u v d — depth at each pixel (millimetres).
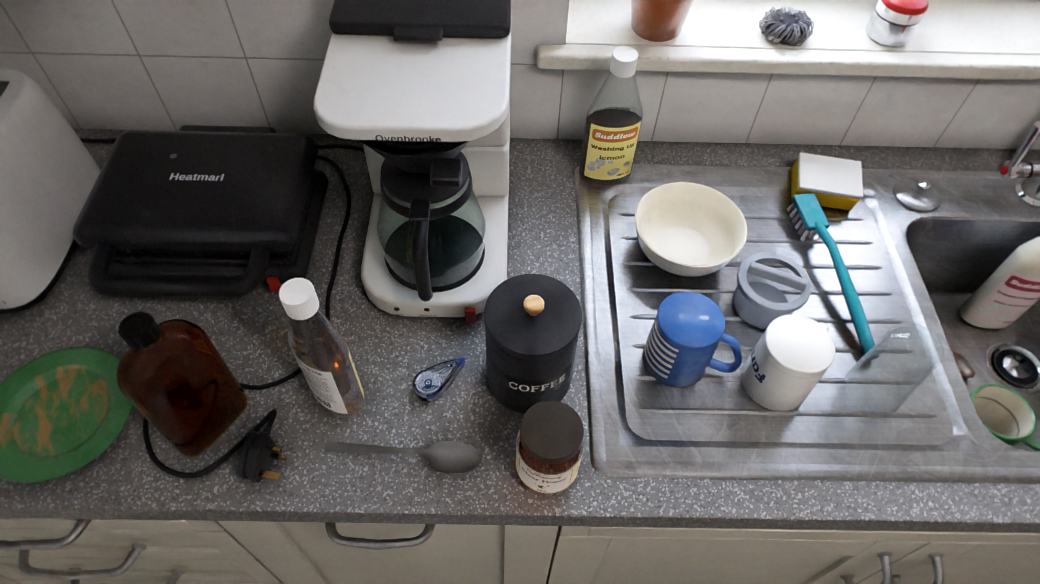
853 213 1029
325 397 781
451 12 731
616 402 836
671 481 783
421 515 761
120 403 809
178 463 783
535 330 728
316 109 664
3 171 817
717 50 960
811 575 1114
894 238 994
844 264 925
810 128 1078
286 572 1097
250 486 770
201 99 1043
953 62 956
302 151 915
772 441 818
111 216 841
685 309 806
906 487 785
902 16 933
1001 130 1078
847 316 923
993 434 908
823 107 1044
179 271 889
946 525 773
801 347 780
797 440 819
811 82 1007
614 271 958
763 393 824
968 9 1030
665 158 1082
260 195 866
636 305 926
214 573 1127
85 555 1025
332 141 1089
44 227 886
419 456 794
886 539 922
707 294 939
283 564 1056
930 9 1028
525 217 1006
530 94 1030
